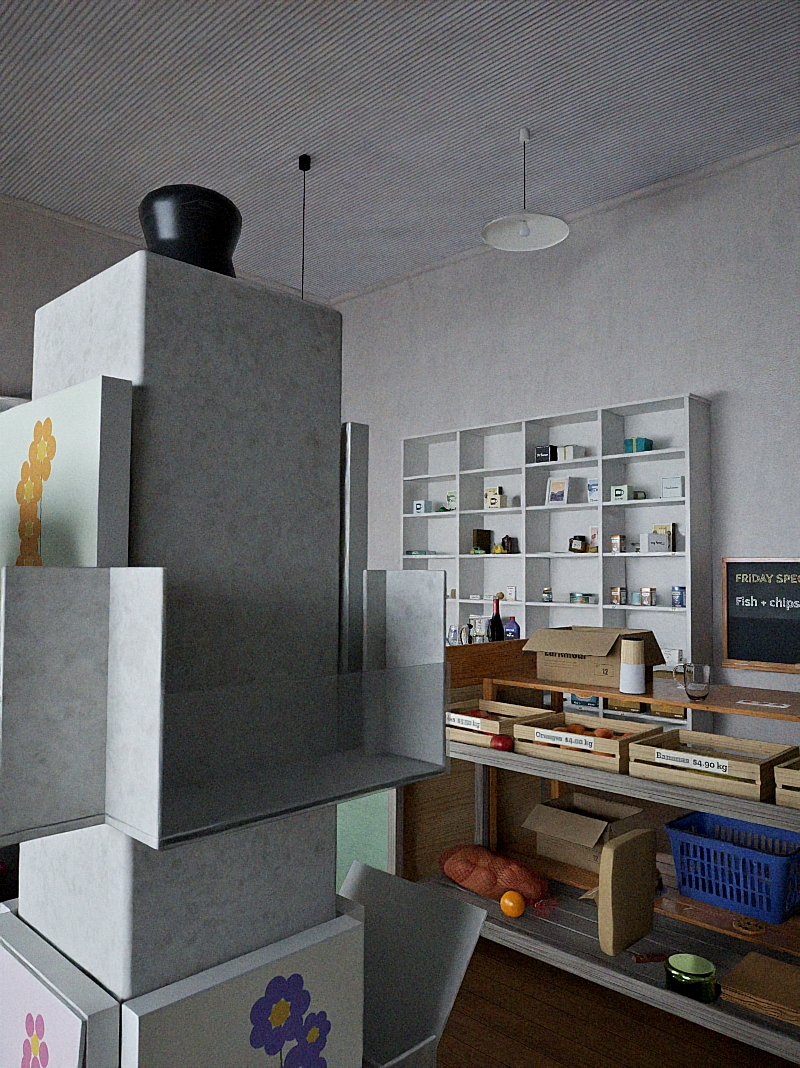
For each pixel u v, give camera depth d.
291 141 4.847
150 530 0.343
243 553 0.377
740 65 4.056
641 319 5.412
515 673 3.279
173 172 5.225
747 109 4.454
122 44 3.940
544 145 4.862
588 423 5.656
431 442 6.631
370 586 0.411
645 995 2.055
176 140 4.831
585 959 2.186
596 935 2.405
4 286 5.559
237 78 4.210
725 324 5.003
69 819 0.296
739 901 2.646
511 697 3.289
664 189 5.315
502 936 2.380
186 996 0.330
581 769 2.217
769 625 4.730
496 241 4.833
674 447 5.196
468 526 6.141
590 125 4.633
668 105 4.423
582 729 2.592
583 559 5.640
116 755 0.301
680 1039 2.145
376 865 2.868
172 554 0.350
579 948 2.320
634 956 2.246
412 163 5.101
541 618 5.744
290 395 0.400
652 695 2.709
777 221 4.799
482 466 6.288
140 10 3.695
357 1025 0.397
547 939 2.378
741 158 4.929
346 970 0.393
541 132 4.717
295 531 0.400
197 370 0.362
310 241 6.328
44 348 0.413
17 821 0.282
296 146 4.909
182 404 0.356
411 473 6.570
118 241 6.184
